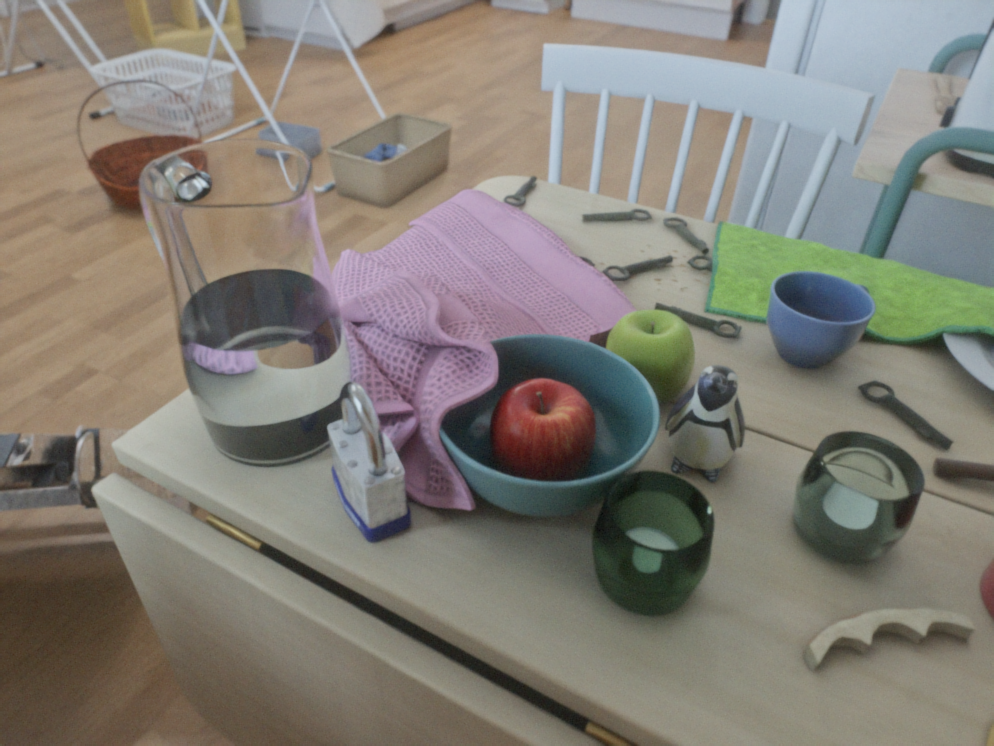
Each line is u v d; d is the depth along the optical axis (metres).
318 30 3.894
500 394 0.539
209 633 0.567
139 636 1.215
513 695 0.416
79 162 2.716
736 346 0.642
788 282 0.630
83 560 1.331
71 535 1.374
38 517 1.406
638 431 0.489
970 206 1.160
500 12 4.699
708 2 4.158
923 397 0.593
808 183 0.901
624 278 0.717
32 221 2.346
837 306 0.631
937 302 0.669
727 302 0.690
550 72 0.974
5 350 1.814
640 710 0.384
